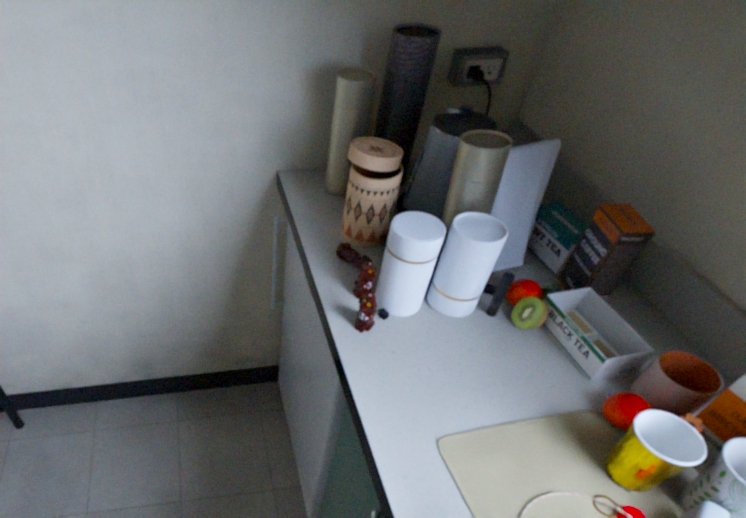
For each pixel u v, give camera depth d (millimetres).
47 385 1783
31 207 1269
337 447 1095
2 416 1844
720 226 801
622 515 638
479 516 649
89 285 1477
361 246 1048
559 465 696
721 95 780
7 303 1487
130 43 1028
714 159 800
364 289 914
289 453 1719
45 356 1673
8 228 1304
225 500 1607
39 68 1040
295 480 1650
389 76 1041
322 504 1328
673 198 874
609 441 721
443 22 1075
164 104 1126
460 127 938
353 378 810
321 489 1345
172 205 1317
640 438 617
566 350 834
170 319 1621
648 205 924
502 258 961
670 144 870
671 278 874
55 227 1320
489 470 693
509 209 909
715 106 790
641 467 630
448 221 894
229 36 1042
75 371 1747
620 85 957
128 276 1471
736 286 786
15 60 1024
